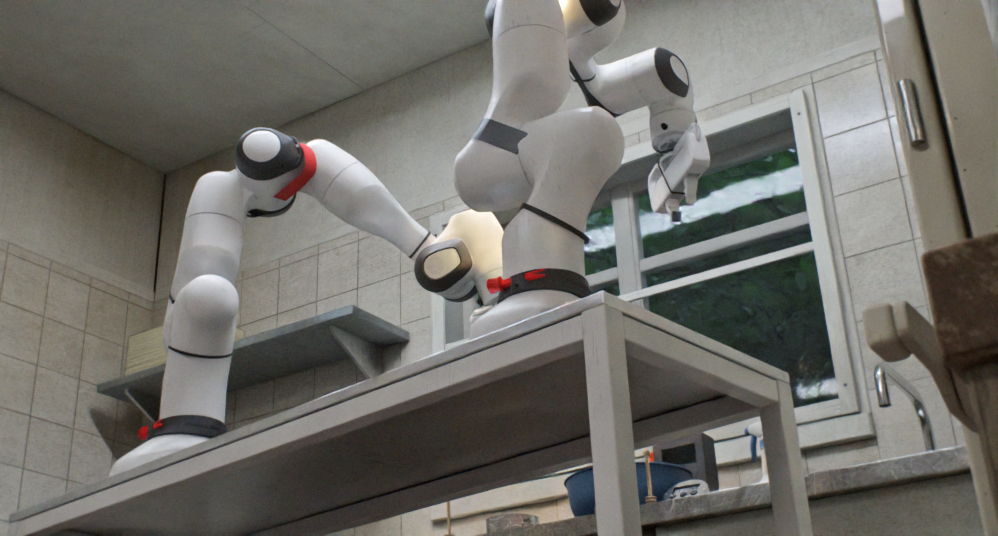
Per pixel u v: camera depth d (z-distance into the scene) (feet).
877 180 8.920
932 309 1.466
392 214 7.835
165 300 13.002
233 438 5.658
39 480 11.309
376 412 5.042
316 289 11.781
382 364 10.936
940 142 3.935
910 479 6.043
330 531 6.840
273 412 11.520
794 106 9.445
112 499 6.225
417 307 10.977
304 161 7.718
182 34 11.474
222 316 7.007
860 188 8.972
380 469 6.141
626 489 4.096
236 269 7.524
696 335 4.755
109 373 12.341
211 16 11.243
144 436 6.967
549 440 5.791
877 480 6.111
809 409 8.518
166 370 7.081
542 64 5.784
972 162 3.843
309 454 5.881
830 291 8.741
